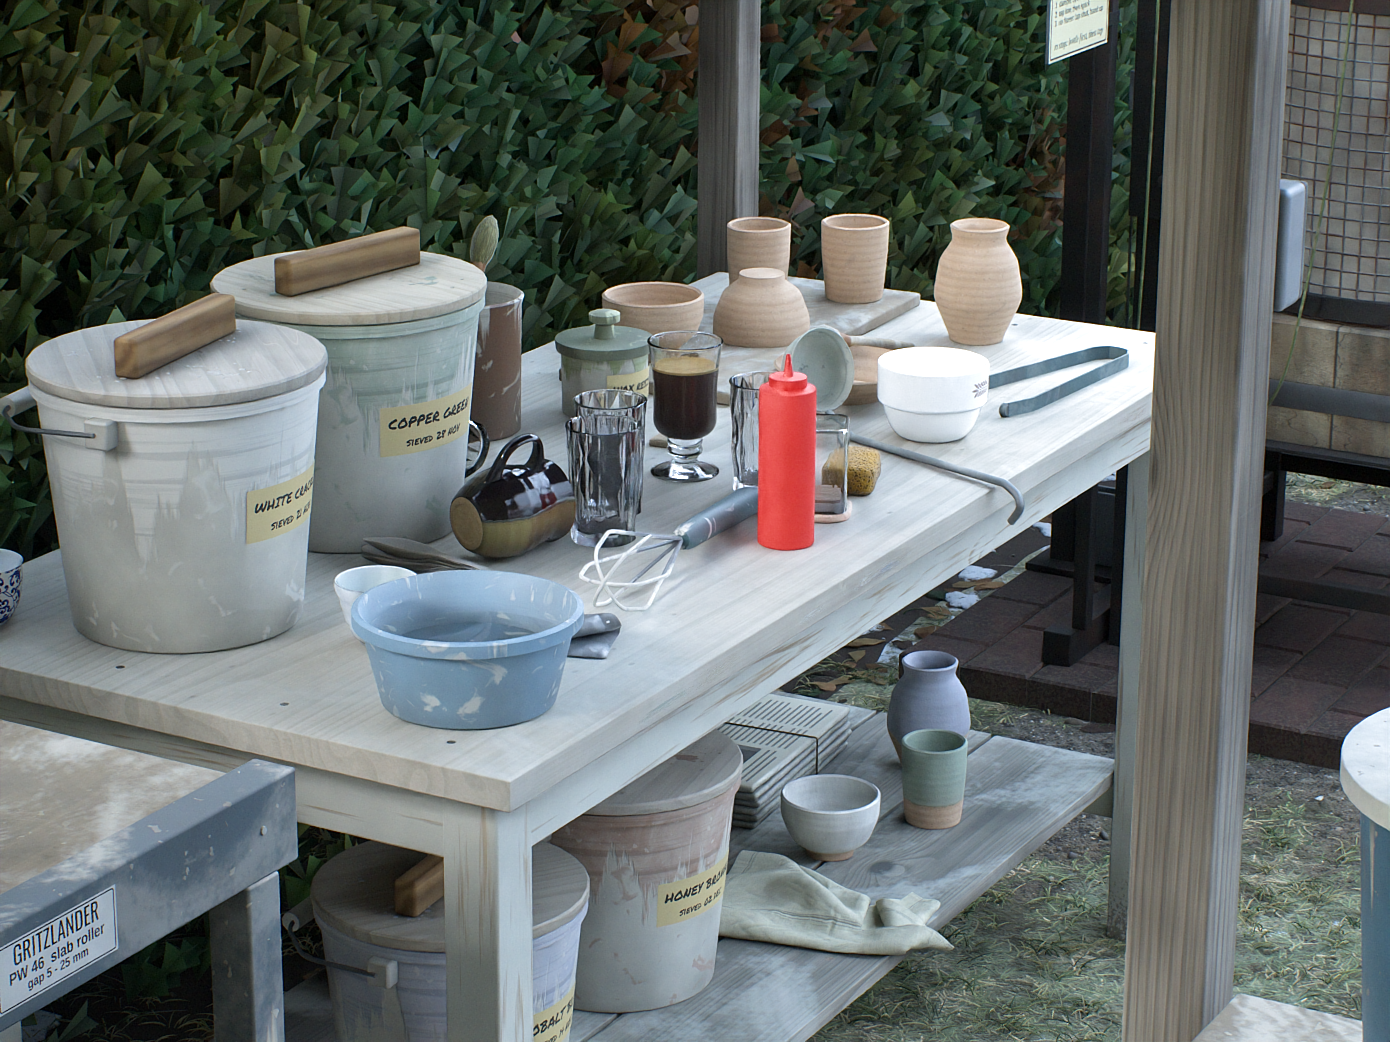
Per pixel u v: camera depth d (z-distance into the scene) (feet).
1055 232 19.173
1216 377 7.274
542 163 14.370
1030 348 13.428
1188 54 7.113
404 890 10.618
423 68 13.766
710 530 10.969
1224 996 7.813
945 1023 13.423
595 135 14.870
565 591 9.795
